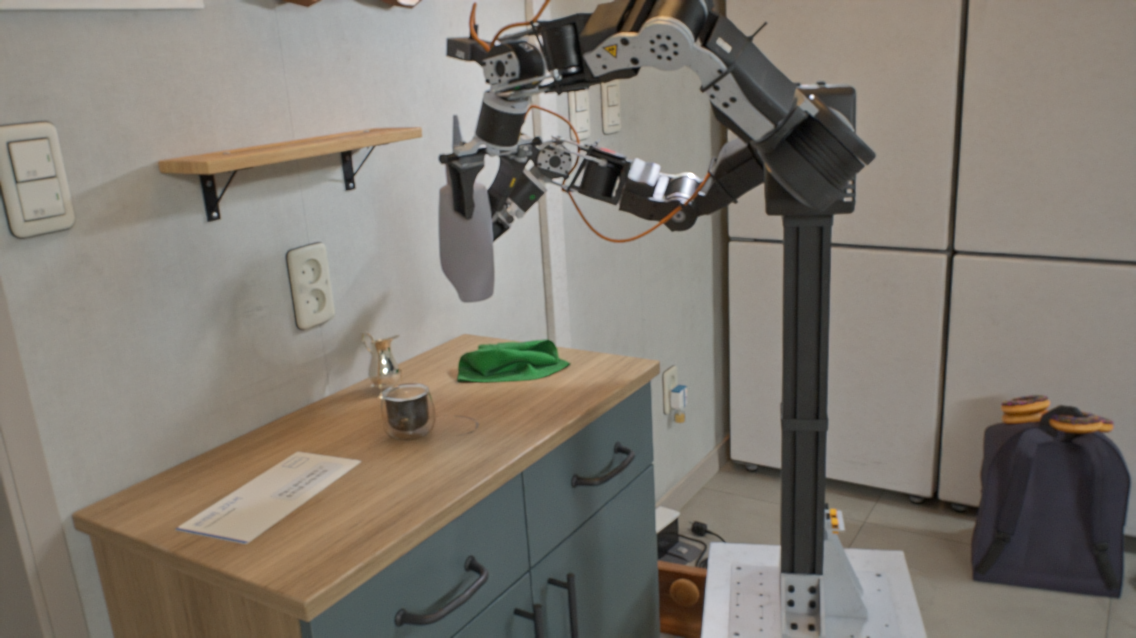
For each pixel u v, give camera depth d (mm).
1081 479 2094
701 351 2724
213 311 1274
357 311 1510
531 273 1926
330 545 1013
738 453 2851
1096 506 2053
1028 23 2119
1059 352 2280
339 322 1478
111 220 1134
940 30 2221
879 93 2336
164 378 1221
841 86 1136
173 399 1236
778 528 2550
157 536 1055
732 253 2675
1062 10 2076
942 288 2389
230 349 1305
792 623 1326
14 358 1049
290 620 949
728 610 1402
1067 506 2121
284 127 1344
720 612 1399
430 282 1656
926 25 2234
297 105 1360
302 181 1383
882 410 2566
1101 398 2258
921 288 2416
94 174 1110
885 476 2616
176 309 1225
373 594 1011
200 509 1114
